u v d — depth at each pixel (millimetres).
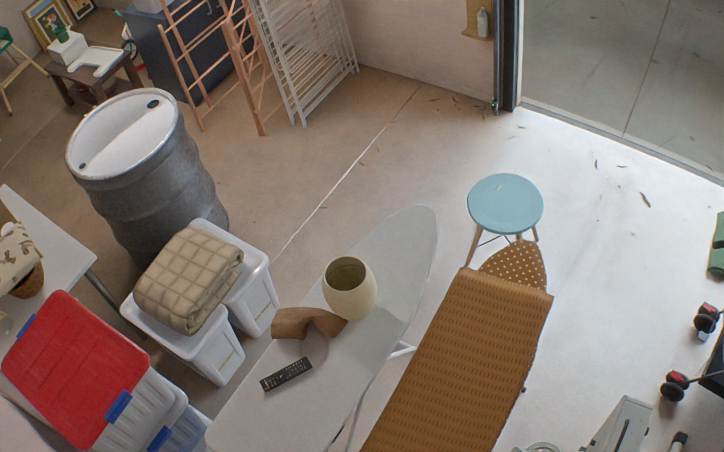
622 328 2643
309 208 3370
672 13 4146
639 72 3723
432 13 3394
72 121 4292
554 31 4097
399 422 1702
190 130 3947
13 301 2324
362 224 3249
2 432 1272
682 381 2267
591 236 2987
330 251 3171
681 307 2643
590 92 3649
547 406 2483
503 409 1671
